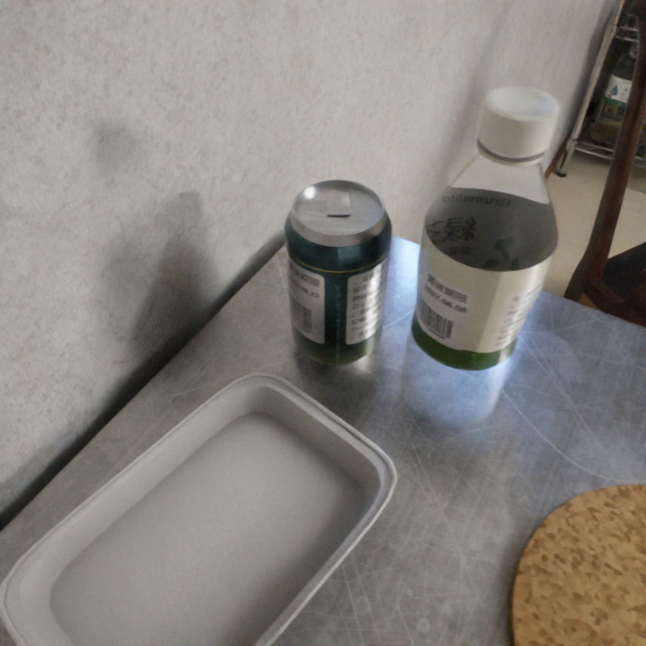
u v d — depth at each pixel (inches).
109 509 14.00
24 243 12.68
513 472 15.10
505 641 12.52
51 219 13.04
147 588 13.19
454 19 29.32
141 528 14.10
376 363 17.49
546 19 46.33
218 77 15.96
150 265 16.57
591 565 13.18
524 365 17.38
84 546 13.79
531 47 45.64
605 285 43.68
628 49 85.26
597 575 13.04
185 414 16.37
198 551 13.72
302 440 15.65
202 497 14.61
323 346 16.39
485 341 13.27
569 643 12.15
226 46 15.75
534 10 42.06
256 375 16.01
